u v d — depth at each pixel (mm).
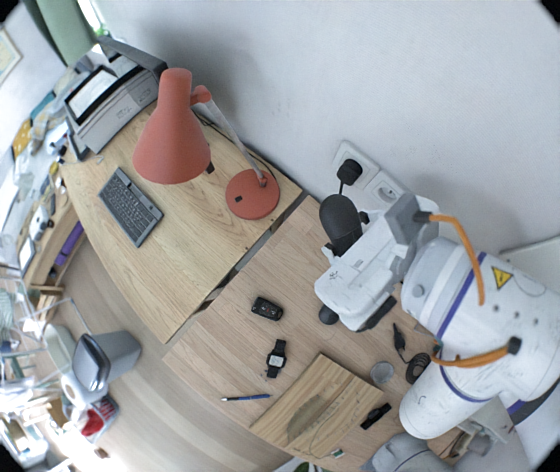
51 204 845
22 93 669
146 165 221
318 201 596
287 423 408
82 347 676
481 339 103
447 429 124
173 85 163
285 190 571
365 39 158
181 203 555
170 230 536
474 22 58
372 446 393
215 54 334
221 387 444
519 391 55
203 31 282
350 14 139
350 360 470
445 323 137
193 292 501
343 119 293
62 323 1066
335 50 196
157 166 222
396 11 105
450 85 134
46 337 889
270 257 528
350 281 230
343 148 337
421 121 198
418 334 485
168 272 510
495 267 116
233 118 534
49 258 893
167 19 282
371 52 169
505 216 176
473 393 99
